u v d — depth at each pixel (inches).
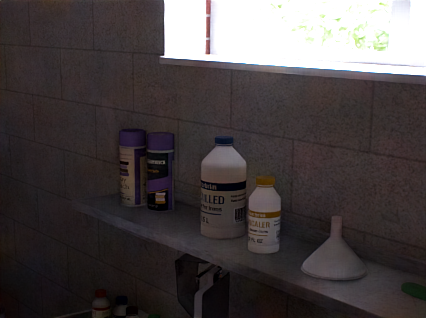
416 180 55.95
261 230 60.97
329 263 55.99
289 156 66.06
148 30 79.99
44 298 109.95
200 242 64.72
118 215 73.56
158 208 74.50
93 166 93.25
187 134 77.22
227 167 63.92
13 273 117.58
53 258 105.73
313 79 62.56
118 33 84.60
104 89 88.64
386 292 52.94
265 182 60.50
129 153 75.67
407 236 57.32
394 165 57.33
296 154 65.36
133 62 83.07
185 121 77.17
